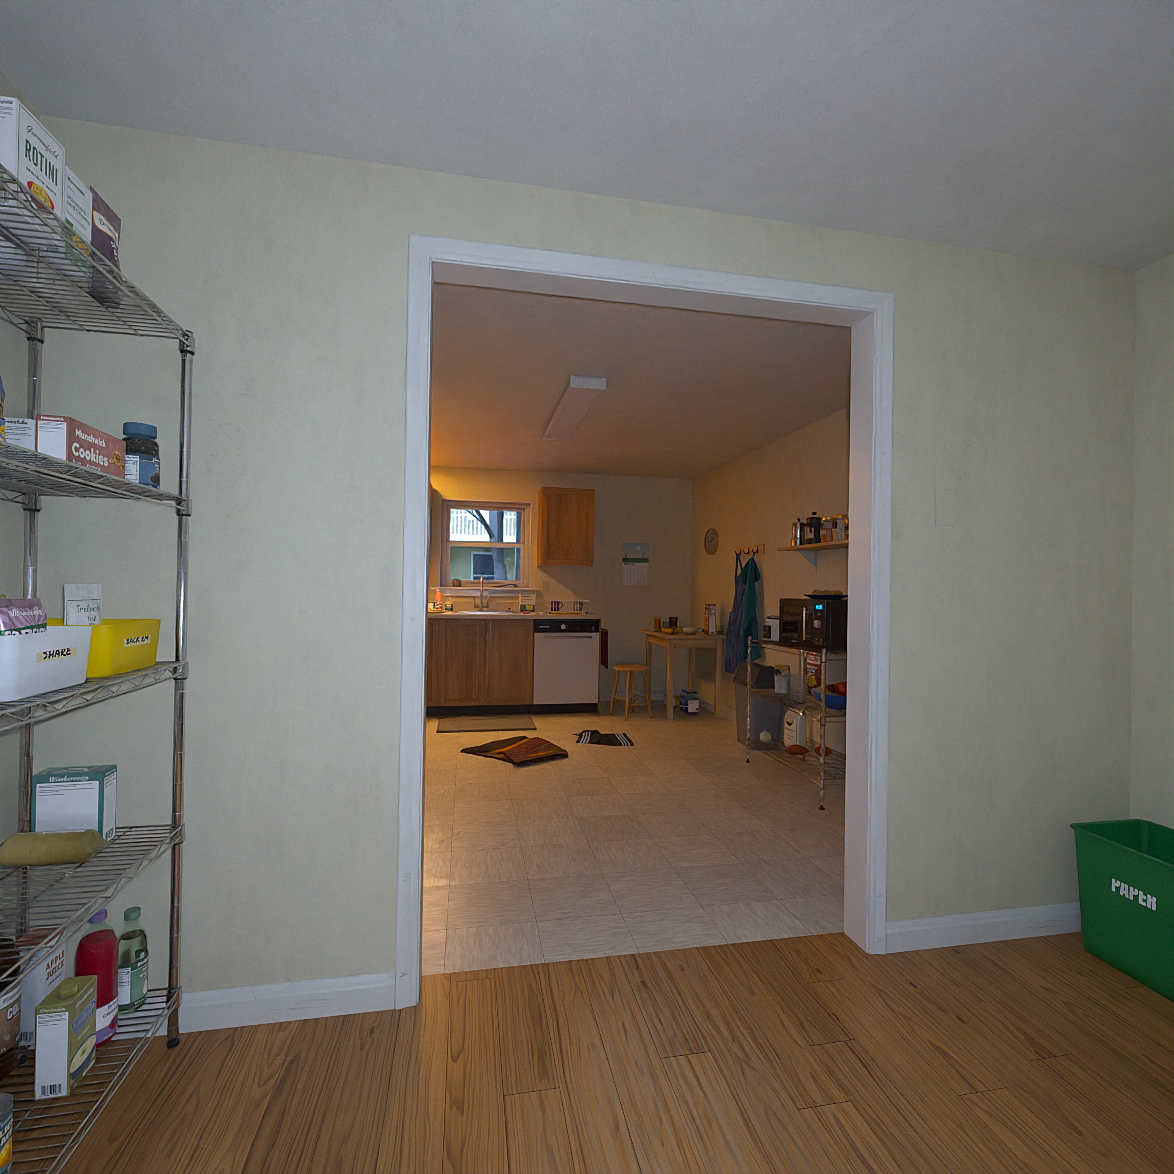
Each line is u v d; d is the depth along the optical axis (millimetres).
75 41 1307
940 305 2011
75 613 1298
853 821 2024
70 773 1369
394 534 1675
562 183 1742
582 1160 1228
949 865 2010
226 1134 1273
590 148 1601
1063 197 1768
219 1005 1574
